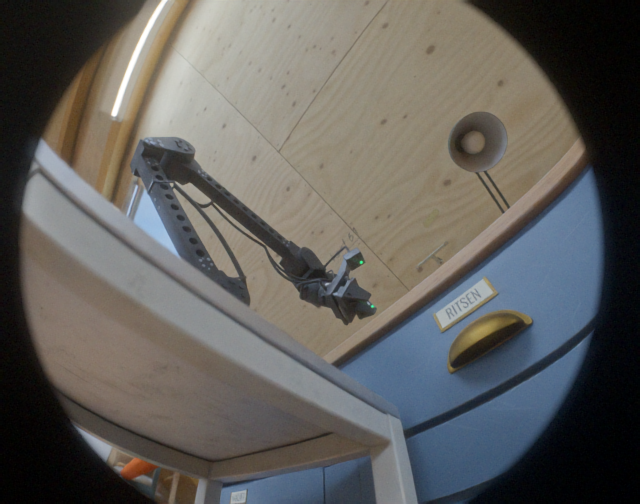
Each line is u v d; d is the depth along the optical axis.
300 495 0.344
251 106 1.290
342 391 0.224
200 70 1.420
